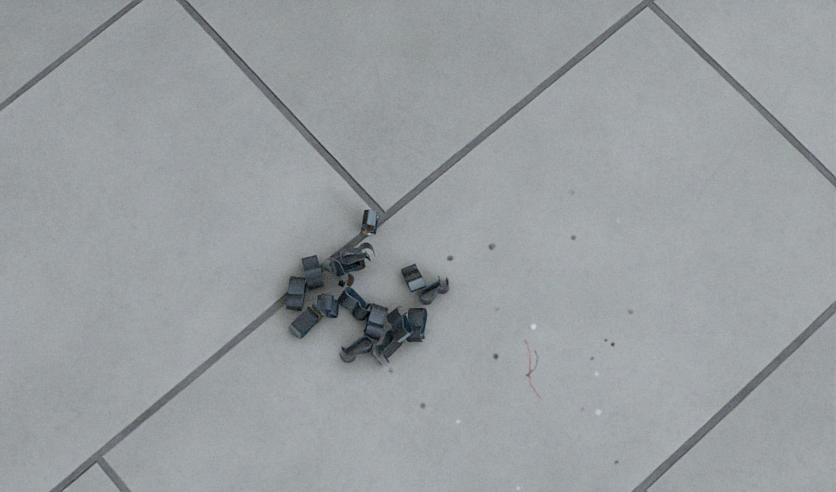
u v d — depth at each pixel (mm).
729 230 1153
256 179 1175
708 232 1153
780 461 1092
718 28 1211
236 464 1101
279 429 1109
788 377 1113
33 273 1153
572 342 1126
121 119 1195
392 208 1165
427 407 1112
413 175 1173
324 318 1137
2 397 1121
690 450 1097
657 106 1189
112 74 1209
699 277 1141
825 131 1179
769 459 1093
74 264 1155
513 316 1134
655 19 1214
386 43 1212
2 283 1151
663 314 1132
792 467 1091
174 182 1176
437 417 1110
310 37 1215
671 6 1218
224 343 1132
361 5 1224
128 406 1117
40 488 1097
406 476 1095
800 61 1200
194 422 1112
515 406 1111
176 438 1108
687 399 1110
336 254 1153
